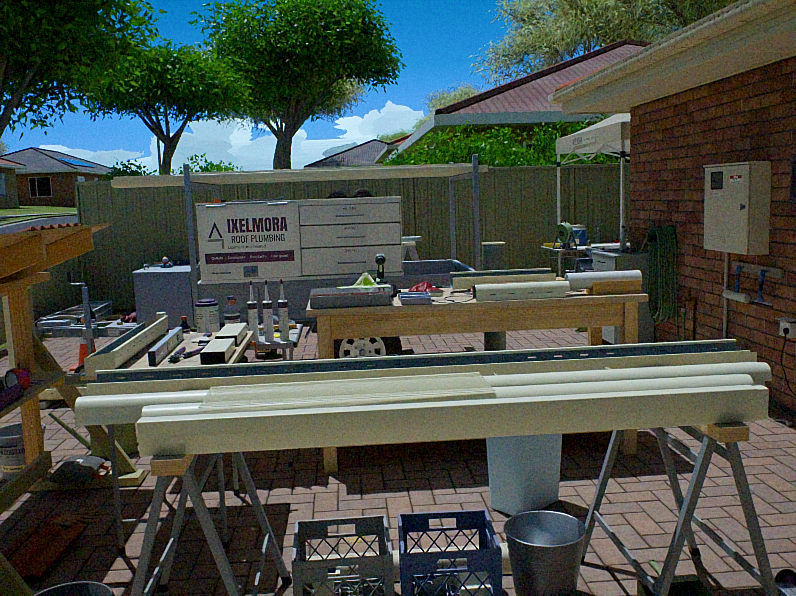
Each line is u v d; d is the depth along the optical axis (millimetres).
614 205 10860
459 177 6388
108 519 3531
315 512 3542
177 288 5896
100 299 10558
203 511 2167
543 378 2522
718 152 5515
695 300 5956
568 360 2732
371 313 3924
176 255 10548
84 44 12602
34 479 3744
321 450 4408
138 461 4326
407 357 2792
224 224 5639
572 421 2170
